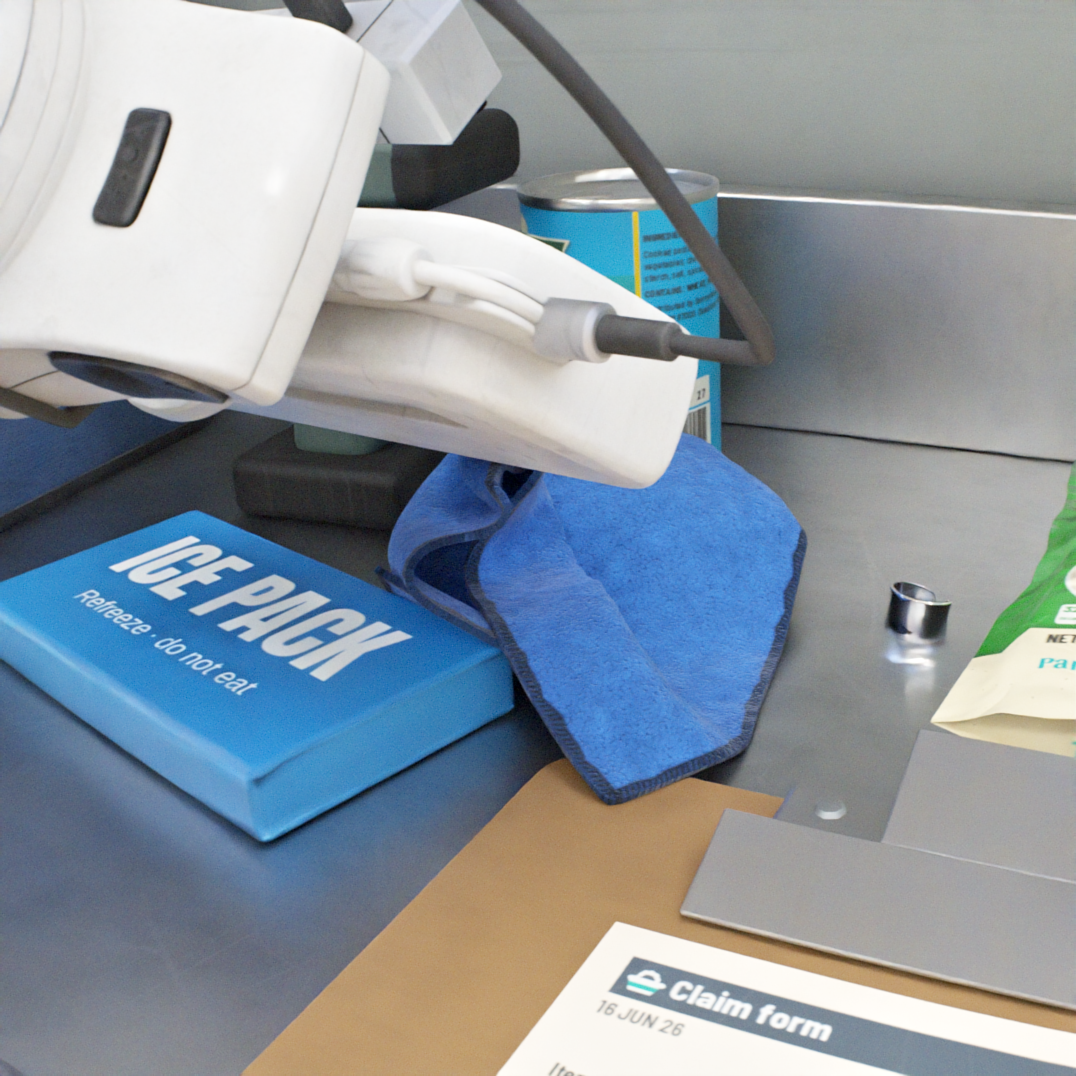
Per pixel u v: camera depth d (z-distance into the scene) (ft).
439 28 0.969
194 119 0.732
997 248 1.727
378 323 0.863
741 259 1.870
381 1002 0.899
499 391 0.858
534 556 1.374
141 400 1.010
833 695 1.275
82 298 0.731
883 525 1.630
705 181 1.722
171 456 1.934
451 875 1.028
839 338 1.858
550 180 1.756
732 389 1.949
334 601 1.318
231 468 1.879
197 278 0.714
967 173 1.782
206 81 0.735
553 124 1.985
